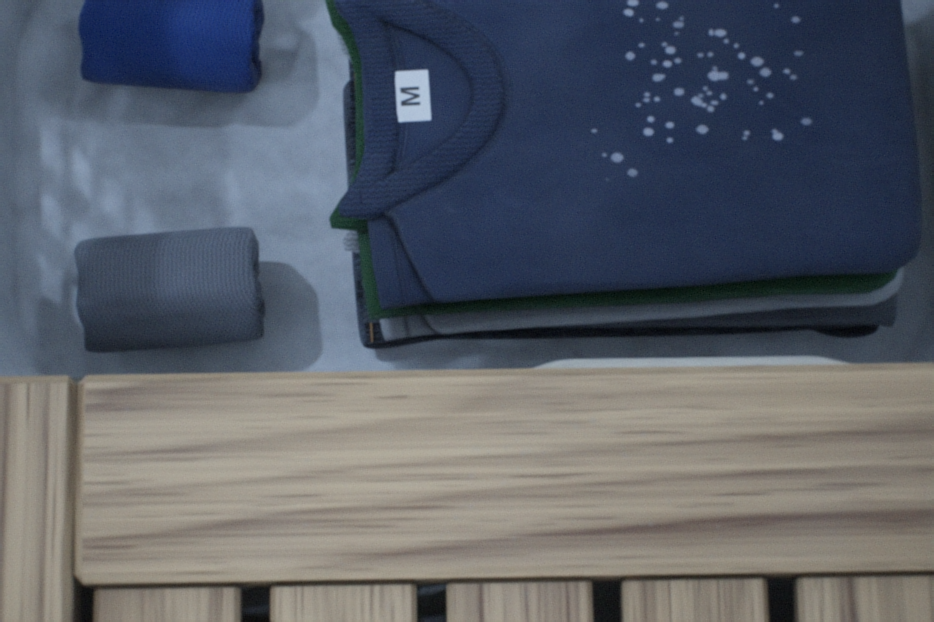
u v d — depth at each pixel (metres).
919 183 1.004
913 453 0.480
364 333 1.093
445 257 0.993
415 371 0.484
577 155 1.008
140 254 1.066
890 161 1.003
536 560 0.473
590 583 0.477
